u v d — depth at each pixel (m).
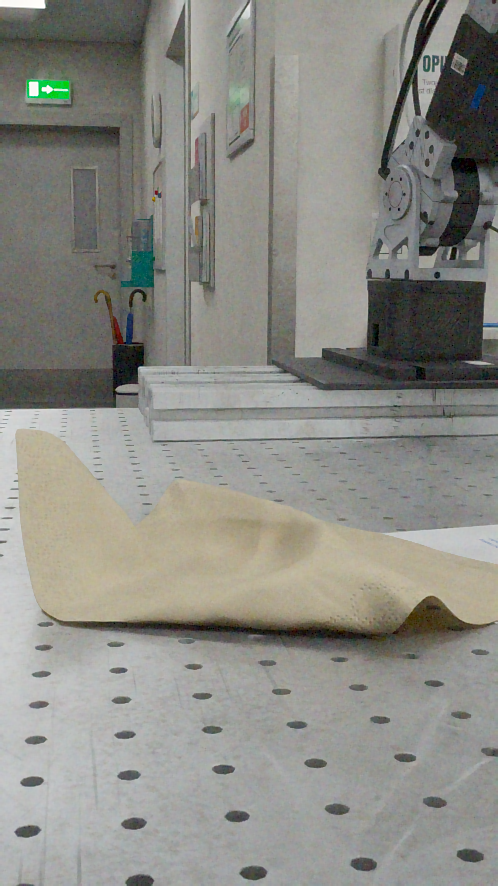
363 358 0.919
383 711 0.330
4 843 0.253
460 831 0.260
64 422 0.931
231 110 2.841
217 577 0.465
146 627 0.405
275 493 0.644
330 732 0.315
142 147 7.625
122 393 6.965
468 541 0.533
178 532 0.526
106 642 0.388
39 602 0.426
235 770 0.290
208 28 3.403
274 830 0.260
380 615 0.385
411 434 0.857
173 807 0.270
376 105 2.260
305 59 2.224
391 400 0.850
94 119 7.740
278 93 2.226
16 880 0.238
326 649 0.383
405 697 0.340
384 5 2.230
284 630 0.395
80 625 0.406
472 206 0.881
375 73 2.249
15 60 7.611
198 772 0.289
